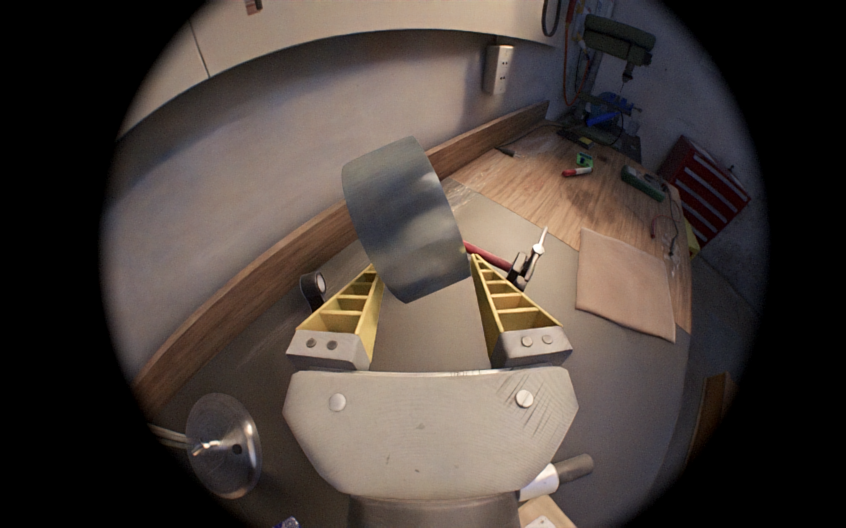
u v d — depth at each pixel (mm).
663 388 216
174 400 182
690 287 324
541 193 497
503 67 410
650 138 1332
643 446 169
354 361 72
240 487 127
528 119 711
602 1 633
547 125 792
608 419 208
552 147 661
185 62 79
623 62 1103
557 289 340
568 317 309
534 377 61
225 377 233
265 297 296
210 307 218
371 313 99
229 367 244
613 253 383
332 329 96
